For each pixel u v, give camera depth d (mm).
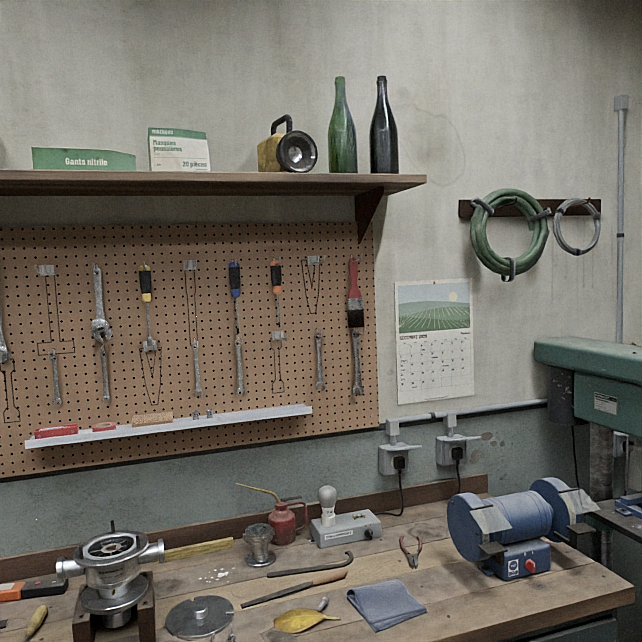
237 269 1629
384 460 1841
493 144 1925
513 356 2016
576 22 1991
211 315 1650
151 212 1599
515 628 1294
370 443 1867
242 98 1653
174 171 1360
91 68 1524
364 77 1764
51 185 1342
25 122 1485
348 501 1834
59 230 1508
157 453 1632
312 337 1751
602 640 1405
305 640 1246
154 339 1605
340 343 1782
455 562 1545
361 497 1848
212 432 1677
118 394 1586
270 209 1704
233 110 1648
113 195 1551
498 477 2036
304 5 1689
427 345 1901
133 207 1583
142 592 1283
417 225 1860
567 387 1890
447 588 1422
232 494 1735
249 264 1673
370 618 1303
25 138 1488
